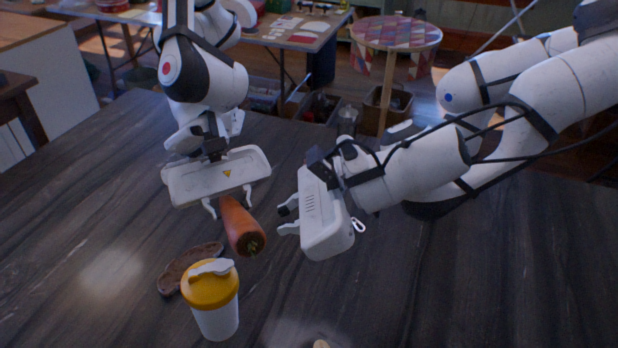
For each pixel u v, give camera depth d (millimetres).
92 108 2540
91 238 1024
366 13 4000
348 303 891
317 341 818
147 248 1002
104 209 1105
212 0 804
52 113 2286
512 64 863
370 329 844
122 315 859
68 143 1343
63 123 2369
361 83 3451
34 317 852
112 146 1334
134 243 1014
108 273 942
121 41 4091
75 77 2371
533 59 830
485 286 931
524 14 3658
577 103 604
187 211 1105
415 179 594
